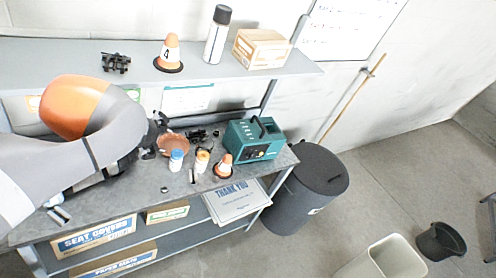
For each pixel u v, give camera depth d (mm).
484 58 3197
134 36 992
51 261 1169
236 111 1585
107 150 435
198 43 1111
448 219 2902
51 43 834
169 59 886
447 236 2483
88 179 980
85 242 1187
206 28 1112
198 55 1042
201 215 1534
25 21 801
